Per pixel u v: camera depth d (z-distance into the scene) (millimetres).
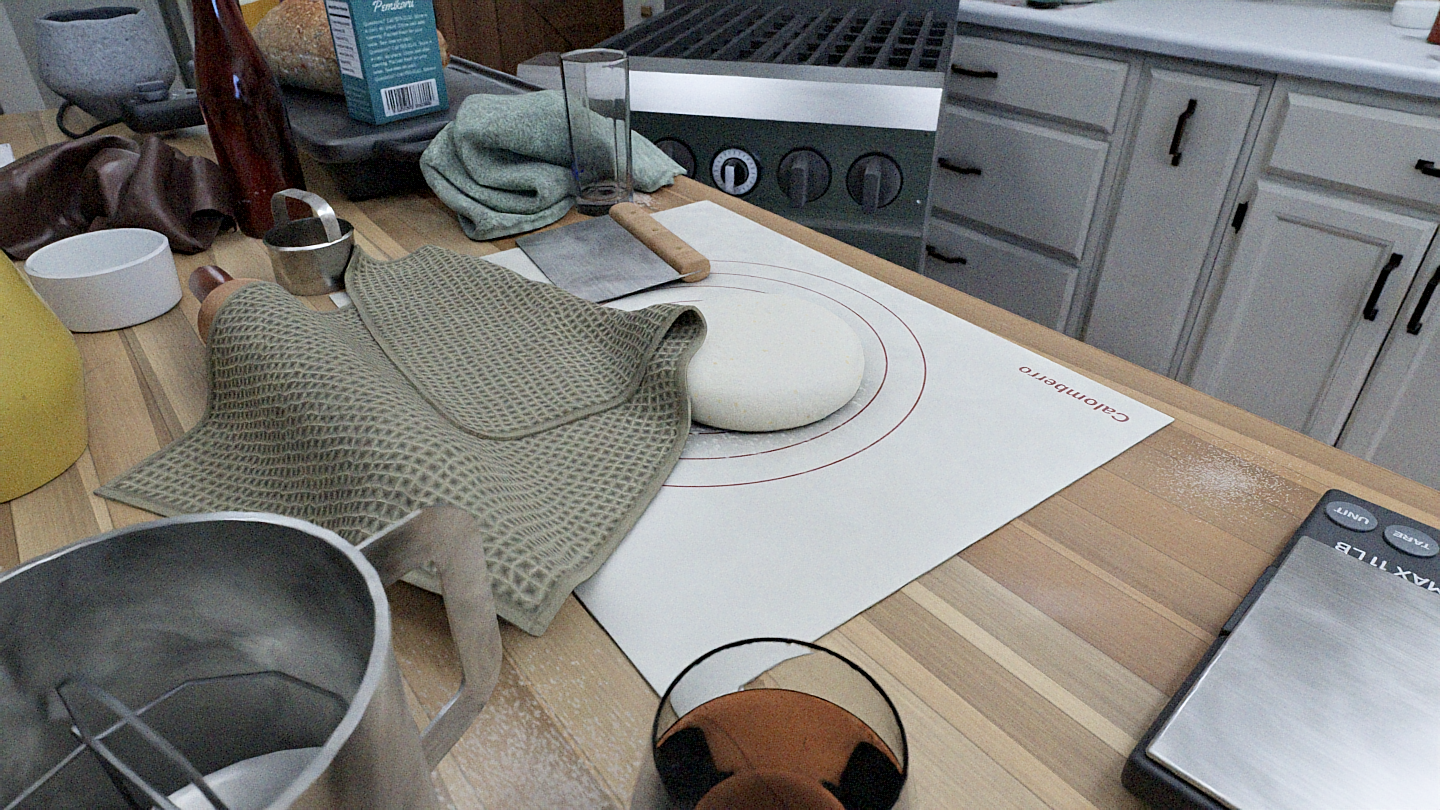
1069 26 1660
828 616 387
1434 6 1570
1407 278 1384
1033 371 566
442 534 271
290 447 445
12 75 2204
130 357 589
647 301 655
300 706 283
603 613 388
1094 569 414
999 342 599
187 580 249
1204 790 288
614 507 445
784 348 533
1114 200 1738
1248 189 1537
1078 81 1700
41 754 240
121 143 761
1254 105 1481
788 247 743
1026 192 1873
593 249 726
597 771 324
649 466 475
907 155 1213
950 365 573
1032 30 1721
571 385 537
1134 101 1642
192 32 4273
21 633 227
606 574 409
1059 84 1732
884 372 566
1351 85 1347
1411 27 1546
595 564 409
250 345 492
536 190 776
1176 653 371
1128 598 398
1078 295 1874
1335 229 1437
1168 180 1628
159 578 245
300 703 282
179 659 261
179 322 633
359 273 684
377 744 198
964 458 486
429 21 869
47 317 461
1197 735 304
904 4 1728
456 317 621
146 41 1062
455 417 489
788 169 1236
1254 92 1471
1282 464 484
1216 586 404
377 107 859
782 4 1787
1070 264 1864
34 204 727
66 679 210
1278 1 1824
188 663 263
